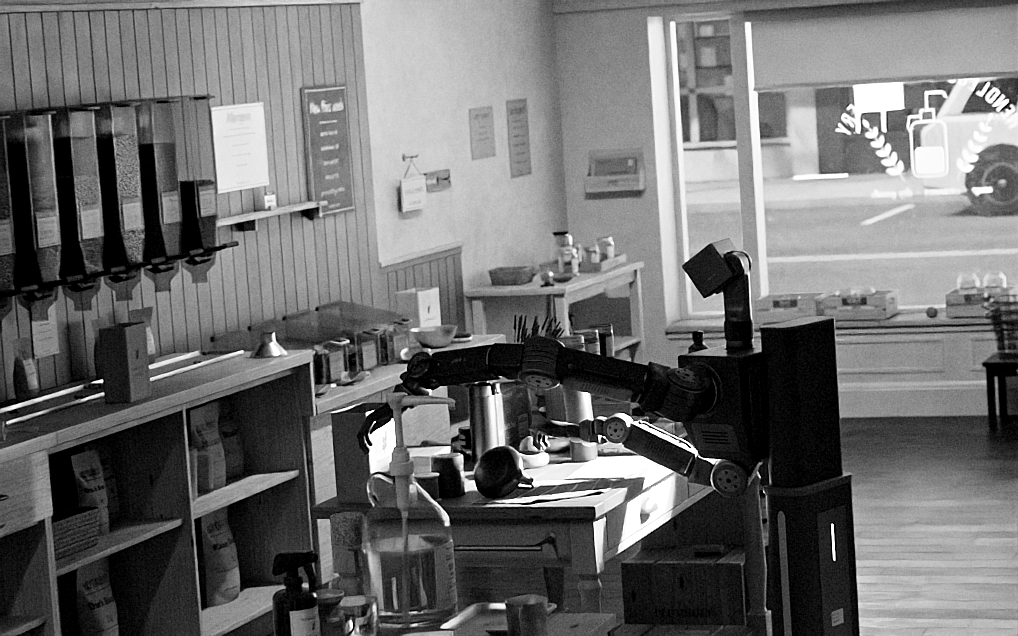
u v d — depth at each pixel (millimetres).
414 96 11310
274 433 9026
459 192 11765
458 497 6227
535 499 6117
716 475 6264
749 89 12966
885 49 12733
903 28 12692
